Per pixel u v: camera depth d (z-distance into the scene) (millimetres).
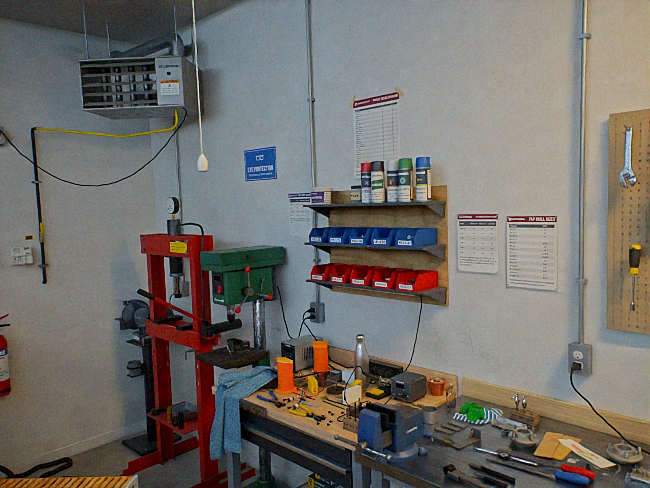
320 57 2970
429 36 2477
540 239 2188
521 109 2204
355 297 2937
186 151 4014
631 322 1965
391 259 2721
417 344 2669
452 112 2425
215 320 3933
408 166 2440
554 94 2109
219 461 3845
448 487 1711
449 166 2459
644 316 1934
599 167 2017
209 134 3785
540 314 2220
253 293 3070
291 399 2468
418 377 2447
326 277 2819
